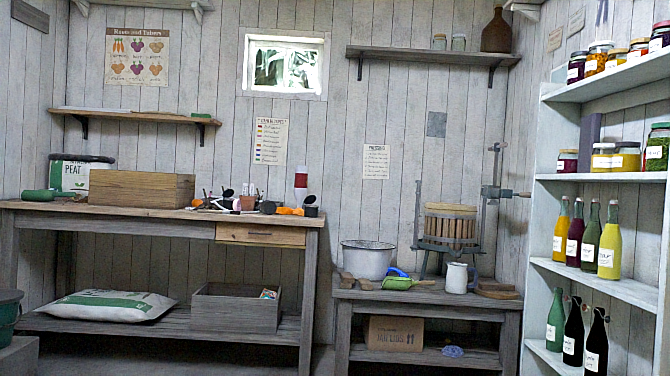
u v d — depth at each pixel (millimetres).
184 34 2972
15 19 2496
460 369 2730
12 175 2541
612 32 1868
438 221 2628
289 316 2849
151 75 2976
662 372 1228
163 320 2636
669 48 1264
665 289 1224
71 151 2991
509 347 2424
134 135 2986
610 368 1746
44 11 2732
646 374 1556
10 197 2537
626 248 1693
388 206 2985
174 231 2416
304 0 2964
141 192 2450
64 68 2956
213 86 2978
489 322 2995
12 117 2515
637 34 1709
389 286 2430
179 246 2998
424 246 2658
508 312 2421
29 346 2266
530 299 2046
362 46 2748
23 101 2594
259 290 2811
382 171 2978
